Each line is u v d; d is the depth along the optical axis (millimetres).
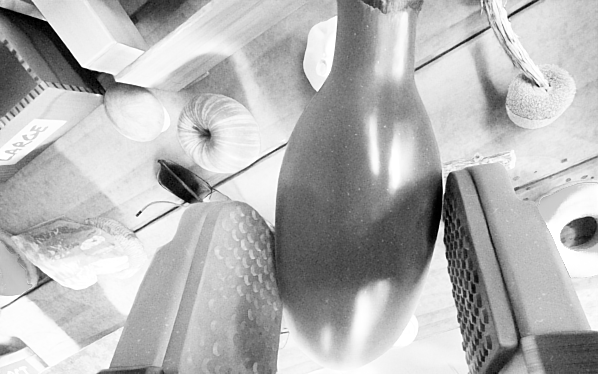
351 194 67
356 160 65
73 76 285
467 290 67
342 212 69
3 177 357
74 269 340
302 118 70
